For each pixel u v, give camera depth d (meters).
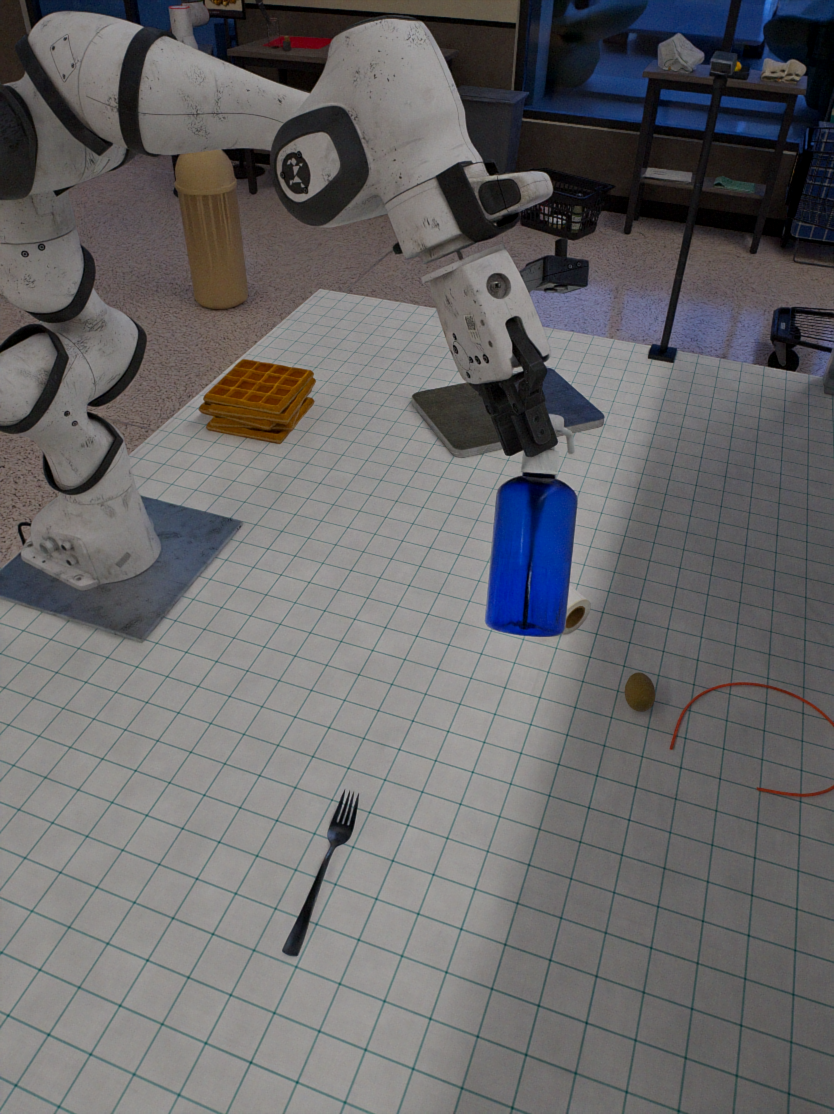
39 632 1.231
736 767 1.076
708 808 1.028
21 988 0.846
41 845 0.970
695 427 1.709
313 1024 0.829
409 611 1.283
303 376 1.675
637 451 1.635
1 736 1.087
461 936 0.901
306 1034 0.821
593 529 1.446
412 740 1.099
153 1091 0.778
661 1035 0.827
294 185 0.695
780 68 4.050
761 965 0.881
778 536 1.442
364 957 0.882
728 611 1.297
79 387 1.104
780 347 3.393
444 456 1.607
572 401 1.741
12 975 0.856
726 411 1.761
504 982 0.865
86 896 0.924
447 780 1.053
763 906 0.932
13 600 1.270
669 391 1.820
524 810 1.022
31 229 0.964
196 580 1.325
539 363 0.673
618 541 1.422
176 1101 0.772
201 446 1.616
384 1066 0.801
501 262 0.669
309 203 0.694
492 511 1.478
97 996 0.843
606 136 4.776
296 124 0.675
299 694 1.154
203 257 3.670
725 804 1.033
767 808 1.030
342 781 1.048
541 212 4.651
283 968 0.871
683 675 1.195
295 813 1.012
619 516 1.475
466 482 1.543
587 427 1.686
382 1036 0.822
